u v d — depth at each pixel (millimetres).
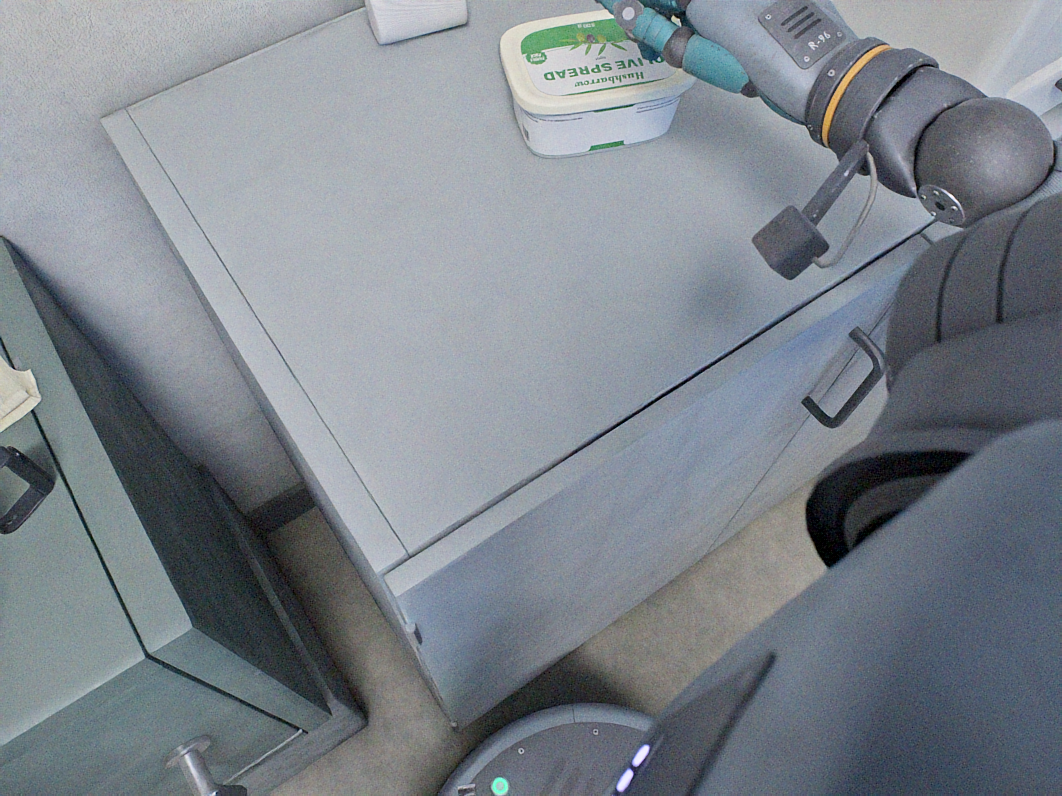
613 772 1023
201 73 667
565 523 584
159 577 538
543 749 1034
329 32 689
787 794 105
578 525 613
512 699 1268
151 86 649
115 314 813
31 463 529
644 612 1334
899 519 150
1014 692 108
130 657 514
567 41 603
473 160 628
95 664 512
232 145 629
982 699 108
